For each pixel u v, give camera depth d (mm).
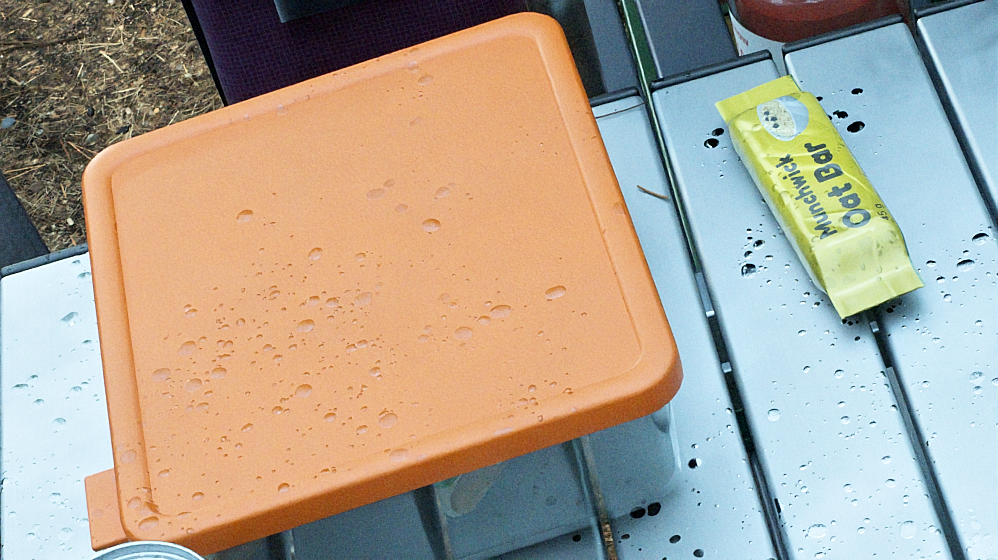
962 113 904
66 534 864
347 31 1965
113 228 866
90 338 928
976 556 771
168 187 876
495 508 828
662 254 889
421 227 832
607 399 760
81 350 925
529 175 837
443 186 843
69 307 943
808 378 835
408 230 832
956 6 945
